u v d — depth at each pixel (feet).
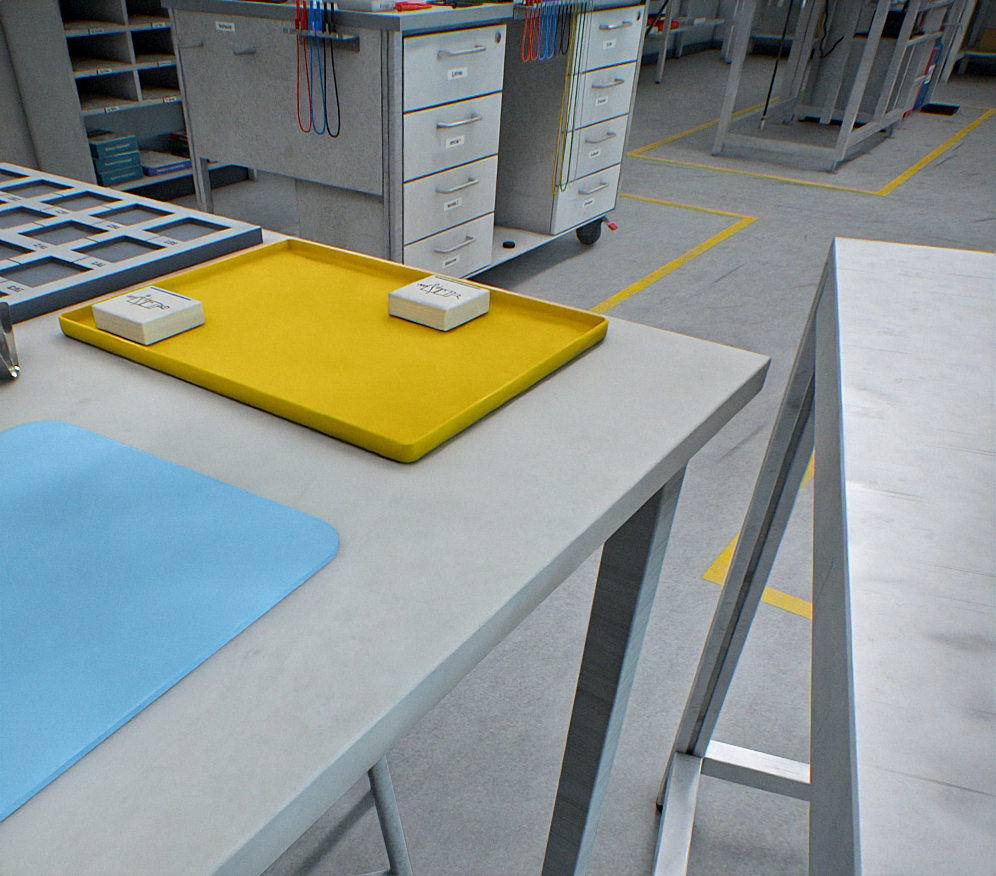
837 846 0.931
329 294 2.155
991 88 21.308
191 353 1.861
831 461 1.577
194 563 1.270
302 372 1.794
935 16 16.161
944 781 0.911
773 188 13.252
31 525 1.340
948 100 19.823
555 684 4.711
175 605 1.193
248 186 12.855
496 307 2.103
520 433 1.623
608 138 9.449
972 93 20.661
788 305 9.315
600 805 2.949
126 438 1.583
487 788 4.148
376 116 6.891
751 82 21.460
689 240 11.094
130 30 10.624
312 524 1.354
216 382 1.703
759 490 2.862
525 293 9.475
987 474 1.413
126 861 0.887
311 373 1.791
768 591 5.385
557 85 8.720
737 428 7.079
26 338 1.935
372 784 2.785
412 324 2.010
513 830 3.961
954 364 1.757
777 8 24.993
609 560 2.222
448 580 1.265
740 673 4.803
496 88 7.700
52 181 2.832
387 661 1.128
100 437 1.562
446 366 1.829
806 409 2.667
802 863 3.850
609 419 1.673
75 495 1.409
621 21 8.925
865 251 2.337
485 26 7.287
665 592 5.362
